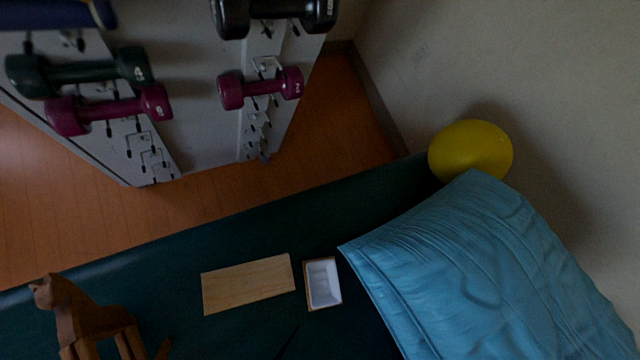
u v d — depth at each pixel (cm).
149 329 56.5
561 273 49.3
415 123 138.6
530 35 85.1
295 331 62.6
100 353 52.8
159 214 109.6
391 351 69.5
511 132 98.1
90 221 101.8
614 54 70.2
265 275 58.5
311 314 66.8
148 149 71.5
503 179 105.5
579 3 73.4
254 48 50.9
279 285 58.5
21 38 36.0
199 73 55.1
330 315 68.1
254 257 67.4
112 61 40.7
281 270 59.8
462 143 76.5
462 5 101.4
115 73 40.9
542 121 88.6
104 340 53.7
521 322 42.2
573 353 43.2
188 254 63.4
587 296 49.6
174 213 111.4
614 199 77.9
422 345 50.3
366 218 80.8
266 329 62.9
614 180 76.8
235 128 84.3
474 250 46.3
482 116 106.1
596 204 81.9
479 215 52.2
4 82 40.9
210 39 48.0
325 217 76.9
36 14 28.6
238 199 121.3
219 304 53.9
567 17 76.3
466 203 55.7
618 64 70.0
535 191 96.3
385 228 61.8
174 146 80.3
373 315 71.3
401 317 51.6
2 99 43.8
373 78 158.5
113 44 41.8
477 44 100.4
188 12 41.5
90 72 39.3
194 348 57.6
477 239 47.7
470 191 59.7
